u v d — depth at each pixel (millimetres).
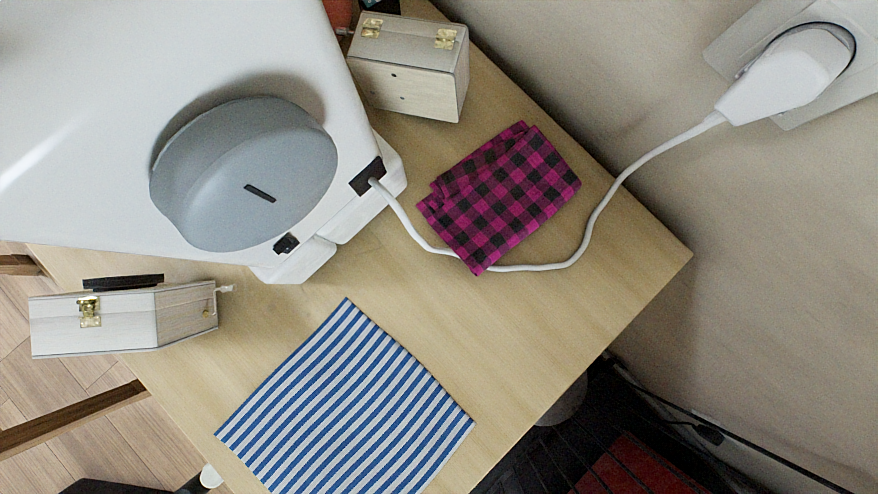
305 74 132
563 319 354
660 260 363
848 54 165
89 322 268
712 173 293
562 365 349
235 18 97
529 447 964
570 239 364
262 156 110
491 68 387
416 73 296
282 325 351
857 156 207
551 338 352
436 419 341
